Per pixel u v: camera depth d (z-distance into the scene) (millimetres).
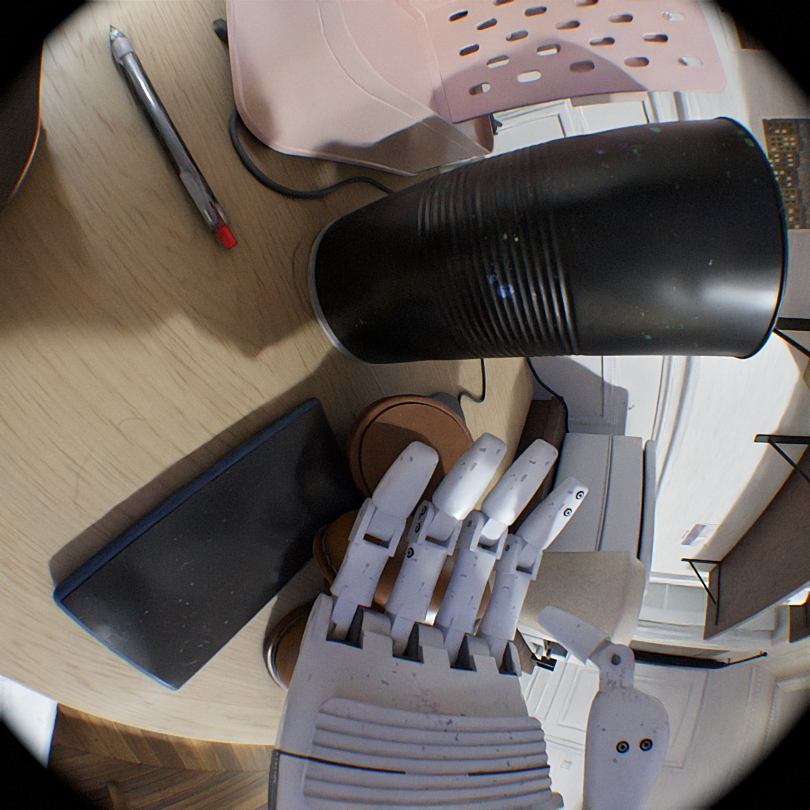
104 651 69
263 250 134
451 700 64
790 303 216
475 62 108
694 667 1371
